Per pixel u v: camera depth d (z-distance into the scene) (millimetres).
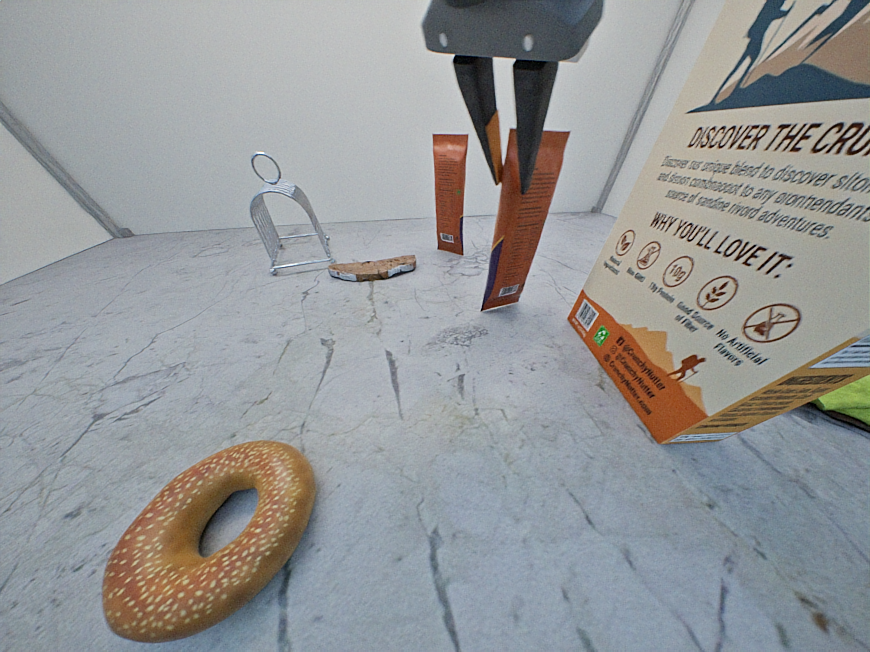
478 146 638
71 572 127
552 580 131
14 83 381
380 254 496
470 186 705
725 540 146
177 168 515
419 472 173
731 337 141
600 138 701
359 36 454
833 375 121
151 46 397
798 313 114
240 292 365
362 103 522
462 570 134
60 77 391
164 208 556
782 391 132
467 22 118
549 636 116
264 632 114
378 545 141
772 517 156
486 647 113
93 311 320
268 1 399
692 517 155
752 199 129
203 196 561
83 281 387
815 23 103
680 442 191
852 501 163
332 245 533
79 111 423
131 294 356
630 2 512
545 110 146
